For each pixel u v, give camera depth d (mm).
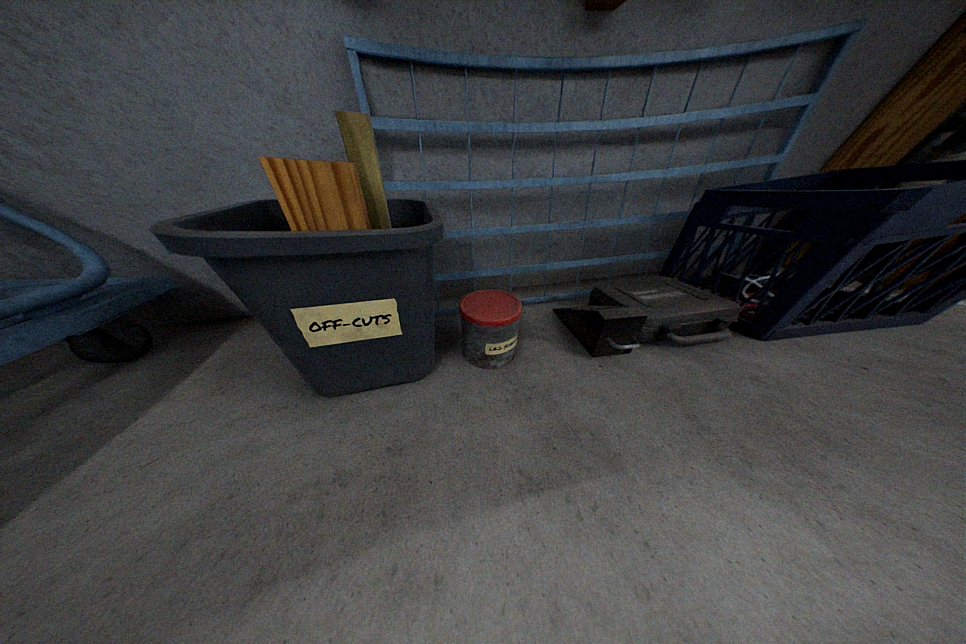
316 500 333
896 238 502
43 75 471
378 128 523
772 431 424
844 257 508
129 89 482
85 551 324
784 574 299
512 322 469
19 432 447
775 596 286
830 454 403
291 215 319
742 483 360
